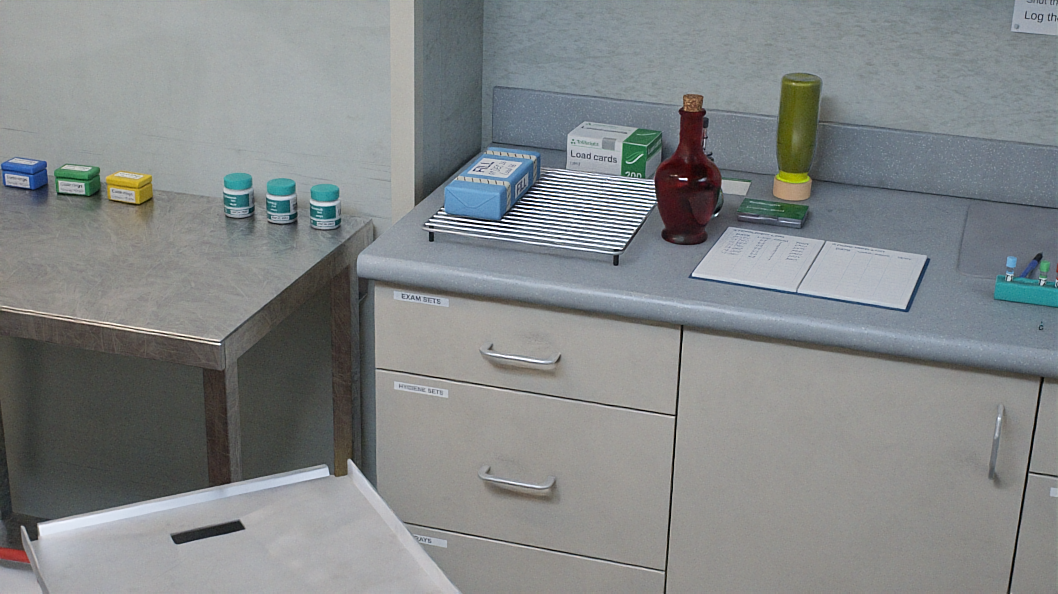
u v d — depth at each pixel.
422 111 2.587
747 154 2.741
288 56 2.585
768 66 2.697
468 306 2.343
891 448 2.225
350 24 2.533
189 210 2.621
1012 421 2.159
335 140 2.613
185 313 2.233
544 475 2.405
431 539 2.506
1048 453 2.160
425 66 2.577
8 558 2.641
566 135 2.826
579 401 2.346
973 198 2.654
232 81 2.631
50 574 1.530
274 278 2.360
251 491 1.688
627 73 2.774
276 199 2.557
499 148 2.600
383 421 2.456
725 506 2.333
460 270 2.306
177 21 2.622
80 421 2.973
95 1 2.654
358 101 2.576
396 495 2.497
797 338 2.186
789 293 2.251
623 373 2.306
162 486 2.969
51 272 2.358
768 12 2.666
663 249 2.400
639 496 2.370
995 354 2.109
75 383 2.945
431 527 2.505
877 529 2.274
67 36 2.693
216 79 2.638
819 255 2.373
